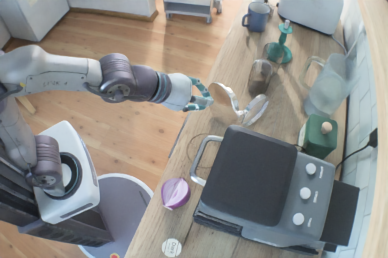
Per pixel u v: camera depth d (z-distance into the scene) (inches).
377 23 11.18
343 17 39.09
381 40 10.39
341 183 16.60
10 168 21.59
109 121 69.50
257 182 14.67
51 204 23.57
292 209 14.44
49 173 19.89
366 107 23.15
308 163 15.83
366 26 11.77
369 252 5.89
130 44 83.84
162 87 17.79
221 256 21.72
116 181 51.50
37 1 76.46
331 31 34.40
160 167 62.66
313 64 32.52
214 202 14.30
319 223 13.79
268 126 28.14
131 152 64.84
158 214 24.00
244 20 33.66
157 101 18.50
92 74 14.44
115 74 15.04
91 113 71.04
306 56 33.26
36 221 22.69
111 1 86.74
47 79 12.91
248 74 31.89
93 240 38.27
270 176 14.80
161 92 17.88
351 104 28.22
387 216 6.16
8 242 51.76
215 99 27.02
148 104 71.62
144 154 64.46
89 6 92.87
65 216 24.52
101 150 65.35
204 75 75.80
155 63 78.91
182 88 18.92
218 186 14.69
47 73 12.66
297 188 15.07
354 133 25.03
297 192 14.95
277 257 21.20
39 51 12.21
